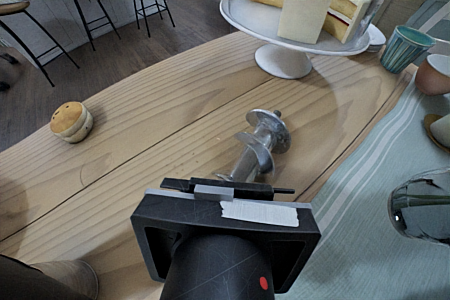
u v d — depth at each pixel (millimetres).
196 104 313
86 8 1572
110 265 187
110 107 312
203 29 1845
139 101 318
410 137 280
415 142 274
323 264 188
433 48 625
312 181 243
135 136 280
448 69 333
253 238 85
